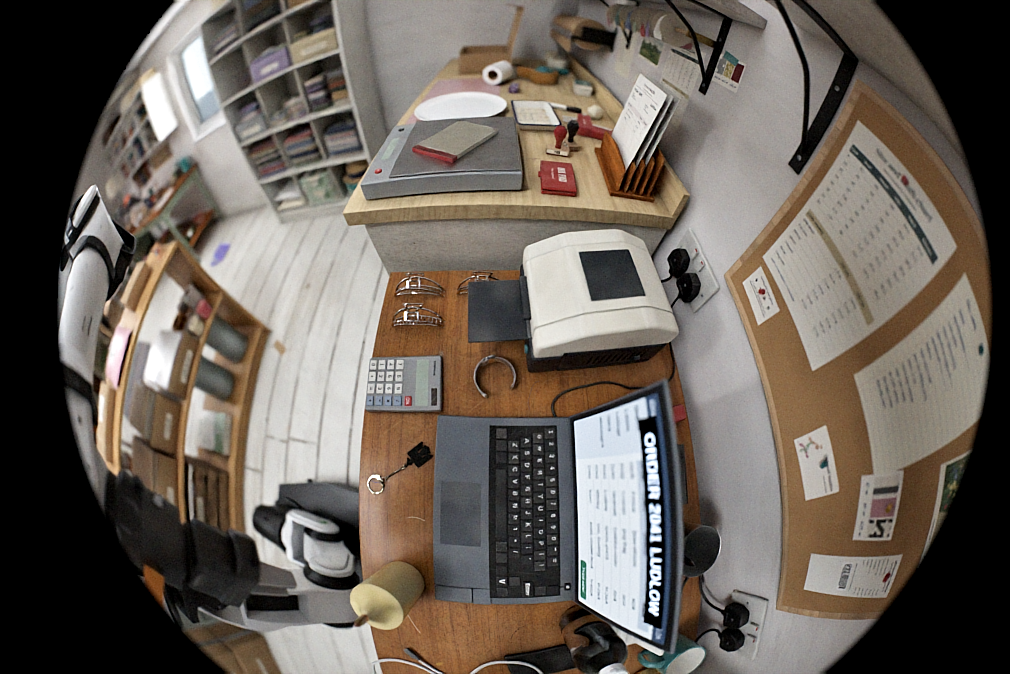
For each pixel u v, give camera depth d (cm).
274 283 138.1
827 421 18.0
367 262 150.0
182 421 50.8
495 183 47.0
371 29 89.8
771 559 19.4
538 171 51.1
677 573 16.7
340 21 64.3
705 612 25.9
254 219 168.4
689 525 30.4
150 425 32.3
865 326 14.3
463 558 31.7
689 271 49.5
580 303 39.1
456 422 42.6
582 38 66.7
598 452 34.2
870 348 13.5
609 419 33.8
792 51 14.3
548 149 56.0
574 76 100.5
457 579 29.7
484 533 34.1
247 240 156.0
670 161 53.0
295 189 150.0
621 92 70.7
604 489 31.0
